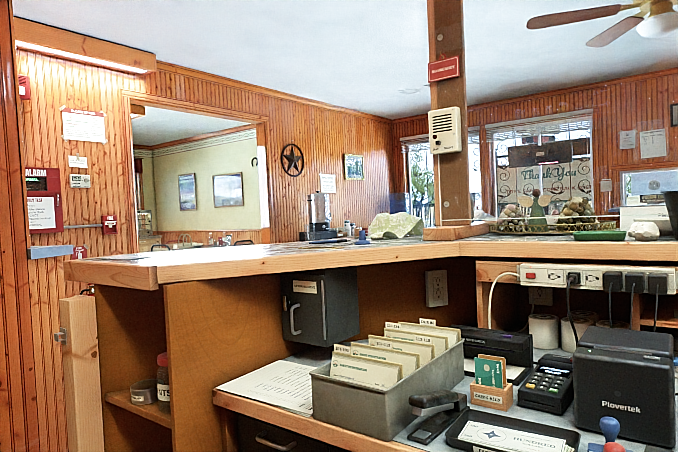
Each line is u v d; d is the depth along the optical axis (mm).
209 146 7048
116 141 3435
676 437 758
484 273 1239
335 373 907
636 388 738
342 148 5696
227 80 4235
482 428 796
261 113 4615
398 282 1456
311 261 1123
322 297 1148
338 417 843
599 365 767
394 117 6438
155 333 1217
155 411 1048
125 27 3021
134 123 6035
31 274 1793
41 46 2923
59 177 3025
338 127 5638
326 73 4225
